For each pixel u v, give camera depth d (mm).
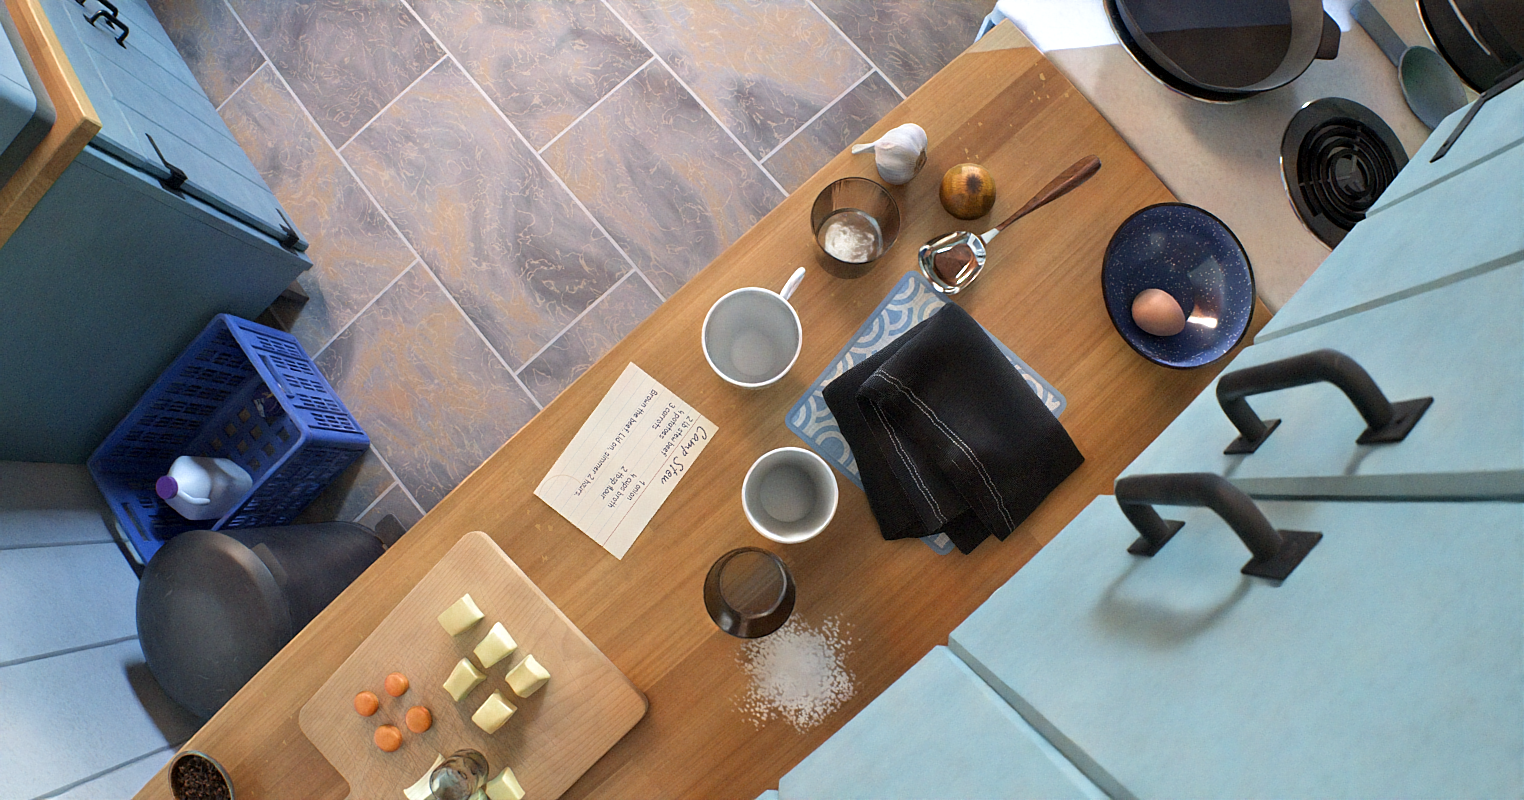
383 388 1887
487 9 1955
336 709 920
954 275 972
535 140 1928
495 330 1896
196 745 935
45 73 1006
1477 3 888
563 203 1917
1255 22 992
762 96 1933
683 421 962
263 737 936
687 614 948
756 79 1937
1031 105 990
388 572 952
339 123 1936
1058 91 991
